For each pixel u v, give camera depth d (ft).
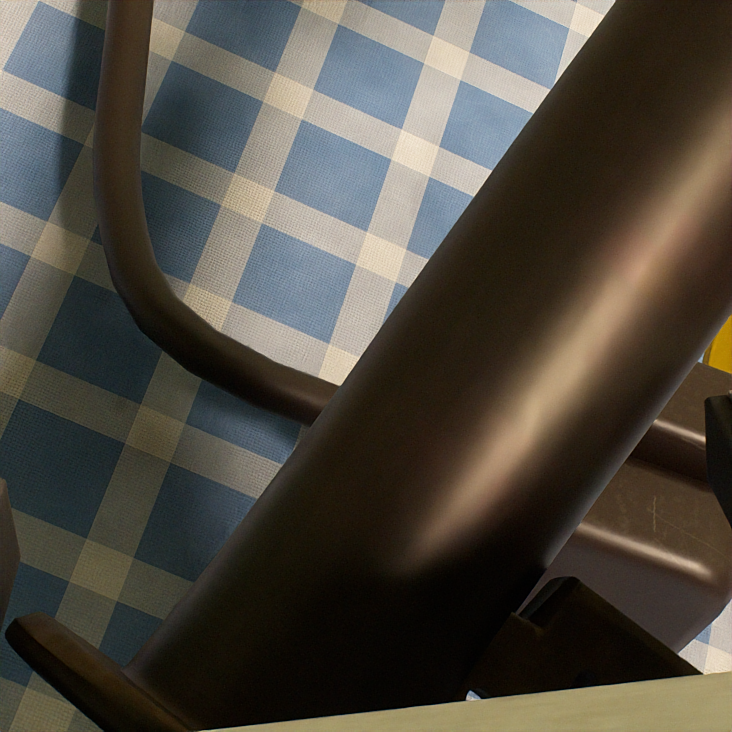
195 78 0.847
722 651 0.788
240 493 0.748
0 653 0.681
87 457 0.733
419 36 0.907
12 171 0.788
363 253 0.829
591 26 0.951
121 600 0.708
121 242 0.726
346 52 0.886
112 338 0.764
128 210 0.735
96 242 0.785
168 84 0.840
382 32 0.900
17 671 0.680
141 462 0.740
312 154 0.848
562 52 0.935
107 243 0.730
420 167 0.866
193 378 0.767
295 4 0.890
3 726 0.668
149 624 0.707
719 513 0.691
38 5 0.837
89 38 0.838
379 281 0.824
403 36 0.904
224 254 0.804
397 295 0.824
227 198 0.819
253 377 0.707
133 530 0.724
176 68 0.846
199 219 0.808
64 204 0.789
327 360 0.794
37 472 0.722
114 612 0.704
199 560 0.727
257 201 0.824
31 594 0.697
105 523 0.721
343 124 0.863
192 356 0.708
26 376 0.742
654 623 0.706
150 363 0.764
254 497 0.749
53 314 0.760
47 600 0.698
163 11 0.860
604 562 0.681
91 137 0.811
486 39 0.921
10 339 0.748
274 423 0.770
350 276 0.820
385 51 0.895
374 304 0.817
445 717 0.267
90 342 0.759
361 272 0.824
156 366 0.764
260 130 0.845
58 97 0.816
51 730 0.673
